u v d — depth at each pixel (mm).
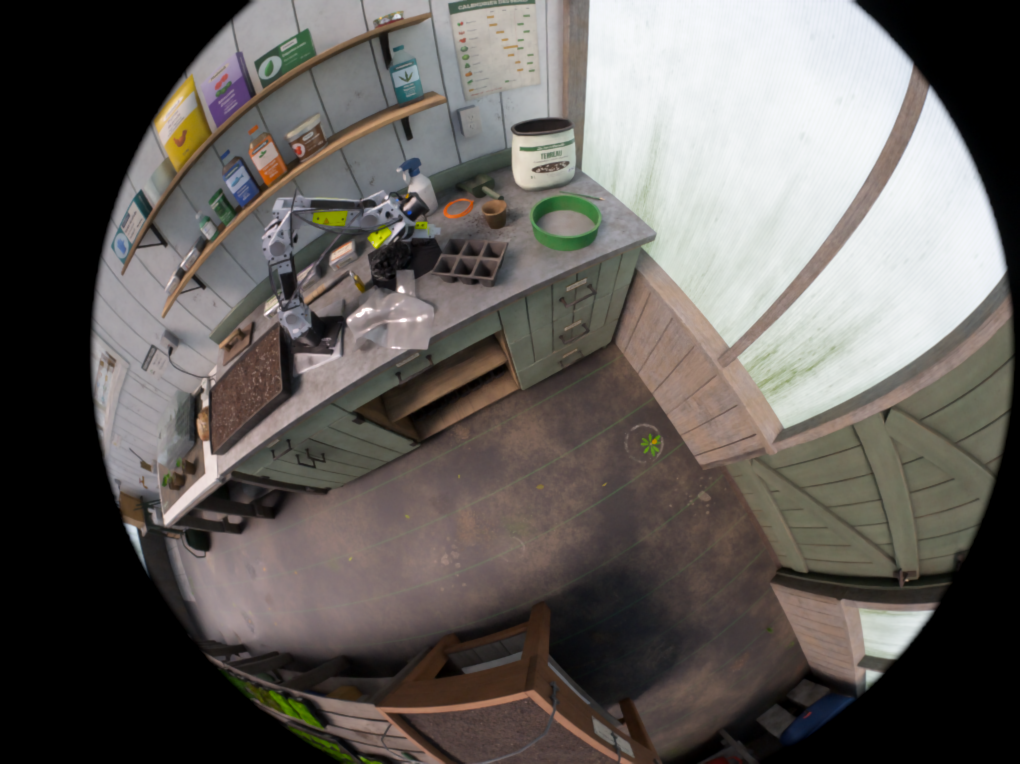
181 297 458
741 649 824
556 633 1020
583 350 1489
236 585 749
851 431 567
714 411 1108
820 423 606
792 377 749
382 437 1081
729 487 1334
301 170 502
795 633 764
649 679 821
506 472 1416
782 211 545
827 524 685
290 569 1009
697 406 1215
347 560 1129
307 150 486
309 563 1067
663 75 572
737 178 617
